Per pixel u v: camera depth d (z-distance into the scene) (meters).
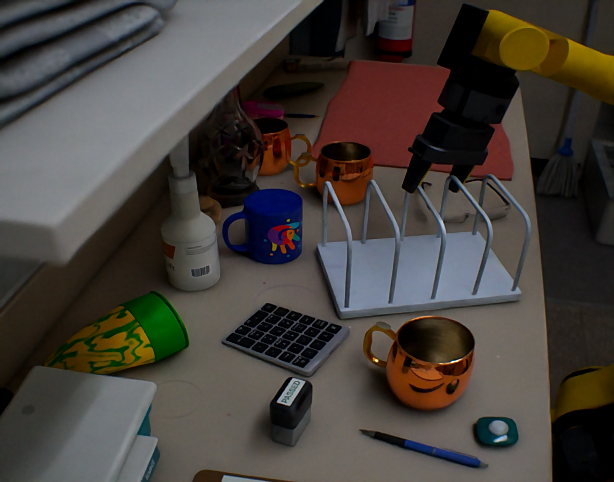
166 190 1.175
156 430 0.719
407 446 0.699
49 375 0.622
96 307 0.901
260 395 0.770
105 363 0.749
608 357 2.026
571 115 2.706
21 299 0.777
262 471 0.675
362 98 1.562
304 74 1.714
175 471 0.672
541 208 2.818
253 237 0.972
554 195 2.919
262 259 0.990
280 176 1.228
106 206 0.227
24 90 0.265
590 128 2.875
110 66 0.322
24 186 0.216
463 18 0.788
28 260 0.800
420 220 1.104
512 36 0.757
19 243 0.203
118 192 0.234
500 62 0.790
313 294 0.934
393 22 2.592
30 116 0.268
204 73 0.311
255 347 0.826
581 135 2.907
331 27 2.738
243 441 0.710
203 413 0.744
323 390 0.778
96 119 0.264
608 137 2.879
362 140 1.359
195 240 0.876
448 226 1.090
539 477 0.665
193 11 0.419
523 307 0.912
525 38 0.761
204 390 0.775
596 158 2.743
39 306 0.820
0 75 0.258
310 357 0.808
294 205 0.958
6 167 0.228
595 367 1.217
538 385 0.784
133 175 0.243
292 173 1.239
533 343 0.849
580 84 0.851
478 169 1.256
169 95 0.286
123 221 1.025
